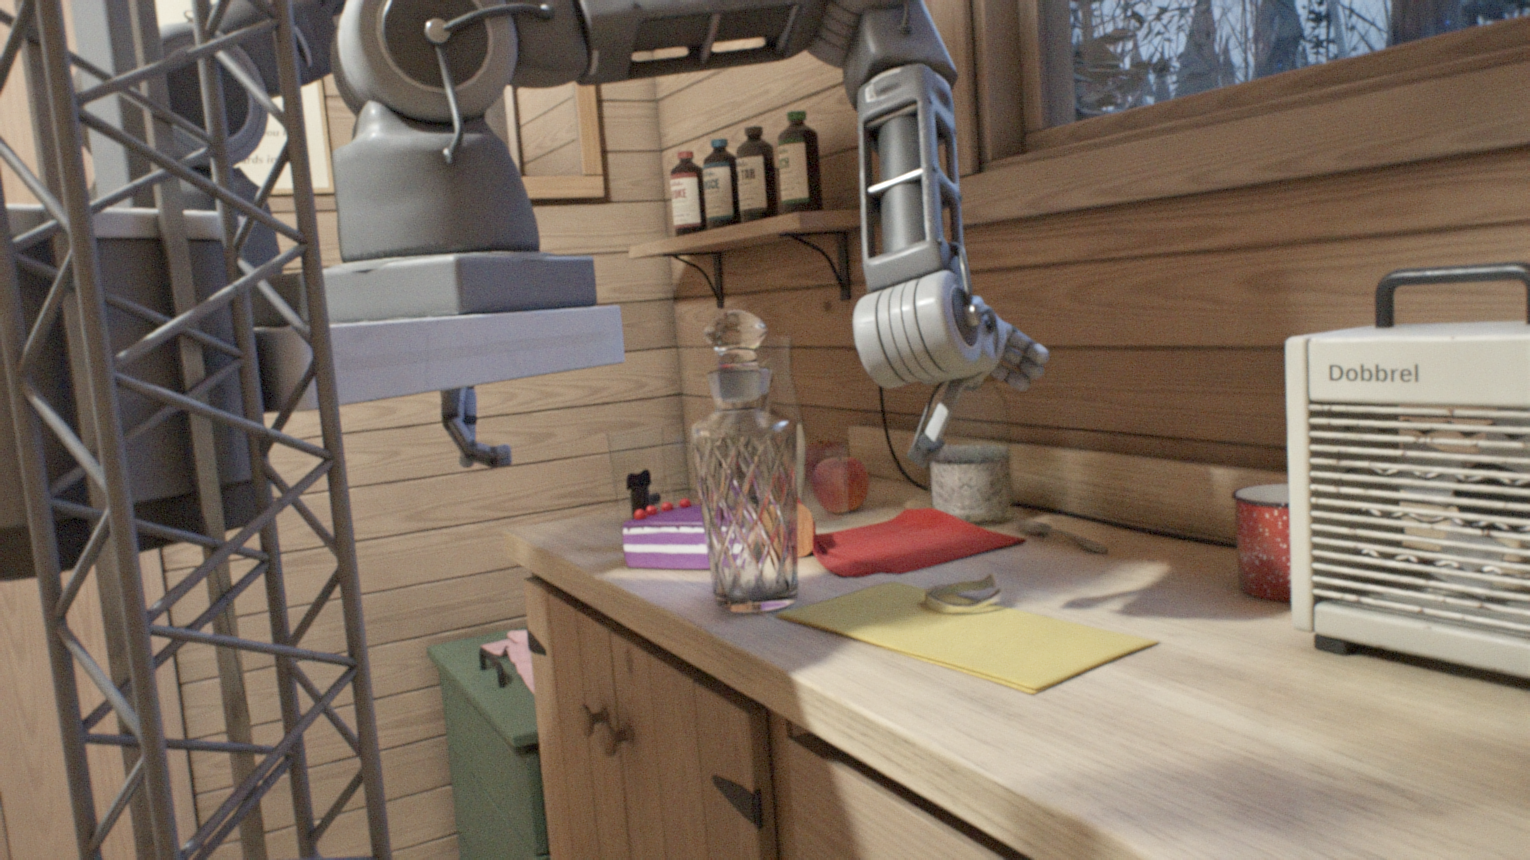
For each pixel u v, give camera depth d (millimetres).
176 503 557
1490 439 741
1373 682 725
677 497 2303
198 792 1924
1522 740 625
